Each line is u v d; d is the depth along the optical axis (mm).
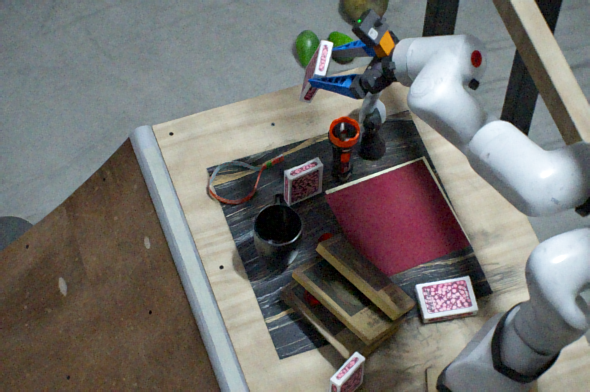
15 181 3782
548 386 2783
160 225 2947
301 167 2877
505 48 3980
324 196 2958
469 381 2389
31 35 3984
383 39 2543
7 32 3988
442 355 2809
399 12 4030
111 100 3894
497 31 4005
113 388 2979
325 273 2803
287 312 2843
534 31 2537
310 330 2827
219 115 3044
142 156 2998
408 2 4045
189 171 2984
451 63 2445
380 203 2949
